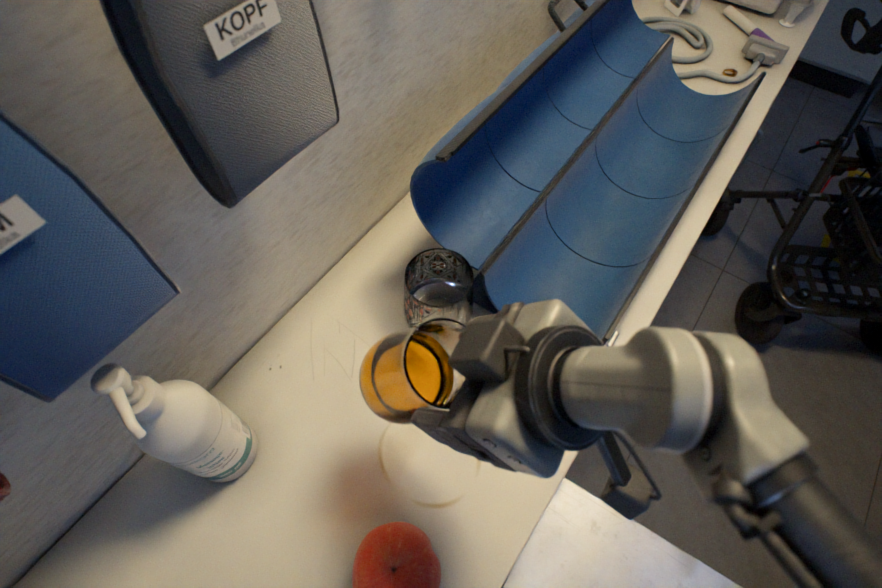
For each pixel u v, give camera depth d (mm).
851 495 1283
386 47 518
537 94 664
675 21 953
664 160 745
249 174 332
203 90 274
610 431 275
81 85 295
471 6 613
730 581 598
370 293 639
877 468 1318
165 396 380
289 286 607
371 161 612
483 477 516
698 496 1289
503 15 695
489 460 298
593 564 610
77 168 319
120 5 250
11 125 211
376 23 485
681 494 1293
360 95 524
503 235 581
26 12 255
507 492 508
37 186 229
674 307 1595
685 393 181
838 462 1328
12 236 227
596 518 638
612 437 277
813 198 1233
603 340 512
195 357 526
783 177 1895
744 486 172
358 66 497
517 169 636
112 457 499
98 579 470
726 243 1730
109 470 505
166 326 465
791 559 159
